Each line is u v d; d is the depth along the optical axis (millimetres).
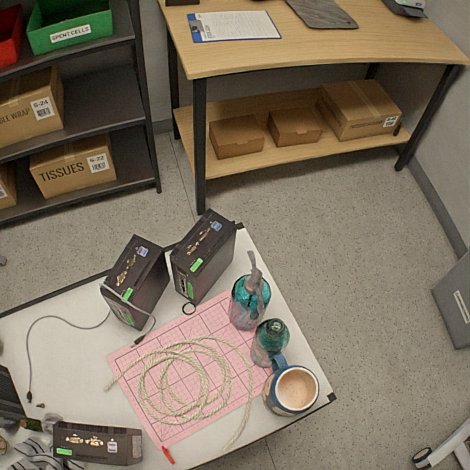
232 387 740
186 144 1841
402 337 1707
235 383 744
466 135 1643
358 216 2008
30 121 1367
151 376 740
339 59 1243
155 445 674
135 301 678
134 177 1869
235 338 788
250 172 2096
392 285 1832
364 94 1884
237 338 789
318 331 1708
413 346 1686
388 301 1791
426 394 1574
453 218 1912
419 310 1774
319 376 761
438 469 1391
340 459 1434
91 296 812
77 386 718
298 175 2107
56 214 1910
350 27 1337
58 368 731
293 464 1423
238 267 866
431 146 1943
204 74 1156
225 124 1782
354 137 1914
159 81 1867
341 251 1904
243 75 2003
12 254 1786
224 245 737
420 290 1826
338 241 1930
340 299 1785
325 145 1894
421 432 1486
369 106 1839
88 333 773
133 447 584
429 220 2031
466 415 1516
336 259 1882
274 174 2099
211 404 722
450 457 1417
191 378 744
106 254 1823
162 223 1919
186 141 1850
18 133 1391
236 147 1762
